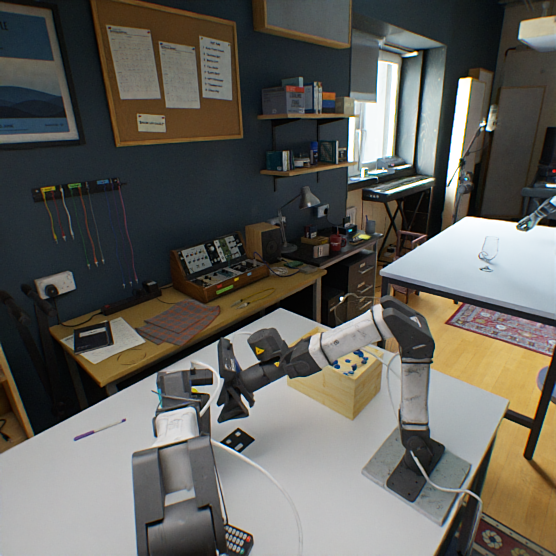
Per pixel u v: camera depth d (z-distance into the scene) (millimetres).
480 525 1473
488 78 4938
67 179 1591
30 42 1376
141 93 1729
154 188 1902
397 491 826
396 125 4692
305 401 1146
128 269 1836
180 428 506
